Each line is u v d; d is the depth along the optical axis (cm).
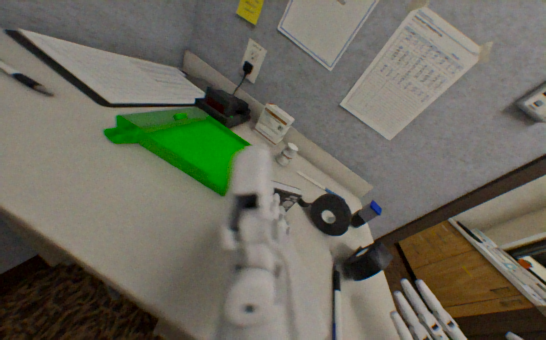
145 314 59.3
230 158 28.1
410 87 38.9
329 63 41.7
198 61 50.1
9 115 15.8
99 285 58.3
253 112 52.3
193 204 19.6
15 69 19.7
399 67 37.9
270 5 40.1
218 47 48.7
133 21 36.2
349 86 42.8
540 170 37.7
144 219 15.6
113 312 55.8
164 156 21.5
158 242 14.9
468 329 80.2
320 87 45.1
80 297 54.3
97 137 19.1
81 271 58.4
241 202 5.4
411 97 39.8
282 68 45.9
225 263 16.7
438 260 164.5
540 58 31.0
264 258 5.2
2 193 11.8
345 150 51.1
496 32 31.2
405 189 50.9
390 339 20.9
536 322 66.6
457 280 143.3
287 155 38.0
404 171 48.5
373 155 49.1
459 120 39.0
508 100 34.9
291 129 50.9
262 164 6.3
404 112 41.6
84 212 13.6
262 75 48.5
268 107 41.6
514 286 116.0
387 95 41.1
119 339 52.6
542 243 144.2
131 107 26.0
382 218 58.4
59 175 14.5
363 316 21.2
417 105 40.1
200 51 51.0
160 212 16.8
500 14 30.1
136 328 55.9
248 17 42.3
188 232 16.9
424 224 53.2
